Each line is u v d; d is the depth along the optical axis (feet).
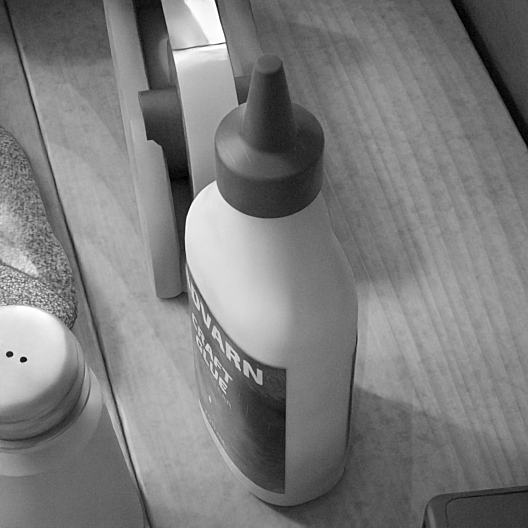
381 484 1.588
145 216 1.654
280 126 1.182
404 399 1.646
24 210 1.758
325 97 1.902
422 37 1.954
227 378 1.420
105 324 1.720
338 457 1.523
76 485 1.344
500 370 1.661
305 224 1.265
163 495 1.592
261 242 1.263
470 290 1.724
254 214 1.235
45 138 1.887
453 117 1.873
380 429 1.626
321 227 1.278
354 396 1.651
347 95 1.902
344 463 1.567
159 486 1.599
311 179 1.217
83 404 1.295
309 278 1.281
